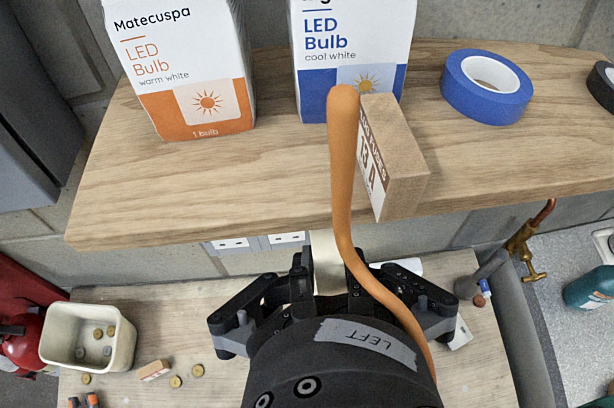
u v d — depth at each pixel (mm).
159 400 508
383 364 93
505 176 168
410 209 148
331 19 137
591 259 603
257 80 221
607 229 635
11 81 184
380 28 142
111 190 175
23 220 405
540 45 249
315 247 228
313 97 176
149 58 141
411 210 149
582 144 180
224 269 617
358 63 158
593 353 492
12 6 171
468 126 190
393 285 195
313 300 160
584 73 227
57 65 226
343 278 224
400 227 537
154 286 630
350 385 83
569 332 524
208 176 176
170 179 177
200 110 173
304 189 169
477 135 185
